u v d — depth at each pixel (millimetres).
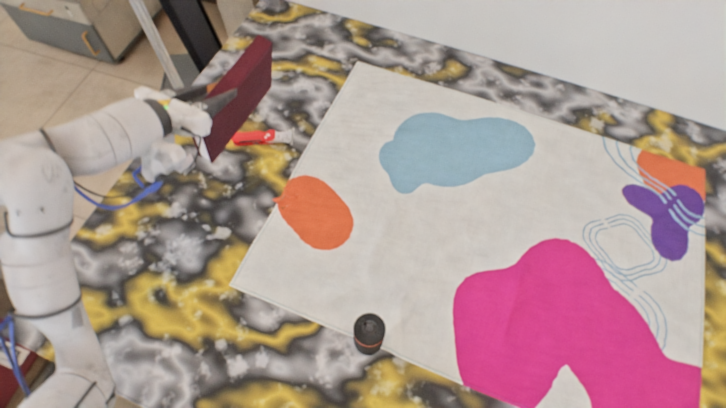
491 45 1331
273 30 1416
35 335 950
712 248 1077
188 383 911
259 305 992
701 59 1113
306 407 894
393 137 1219
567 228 1095
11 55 2369
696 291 1022
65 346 538
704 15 1022
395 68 1344
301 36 1405
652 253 1067
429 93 1297
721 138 1242
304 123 1238
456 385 919
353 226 1088
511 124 1248
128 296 996
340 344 955
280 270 1031
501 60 1363
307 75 1325
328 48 1381
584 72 1284
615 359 947
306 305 993
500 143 1216
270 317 980
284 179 1150
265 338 958
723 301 1012
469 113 1264
